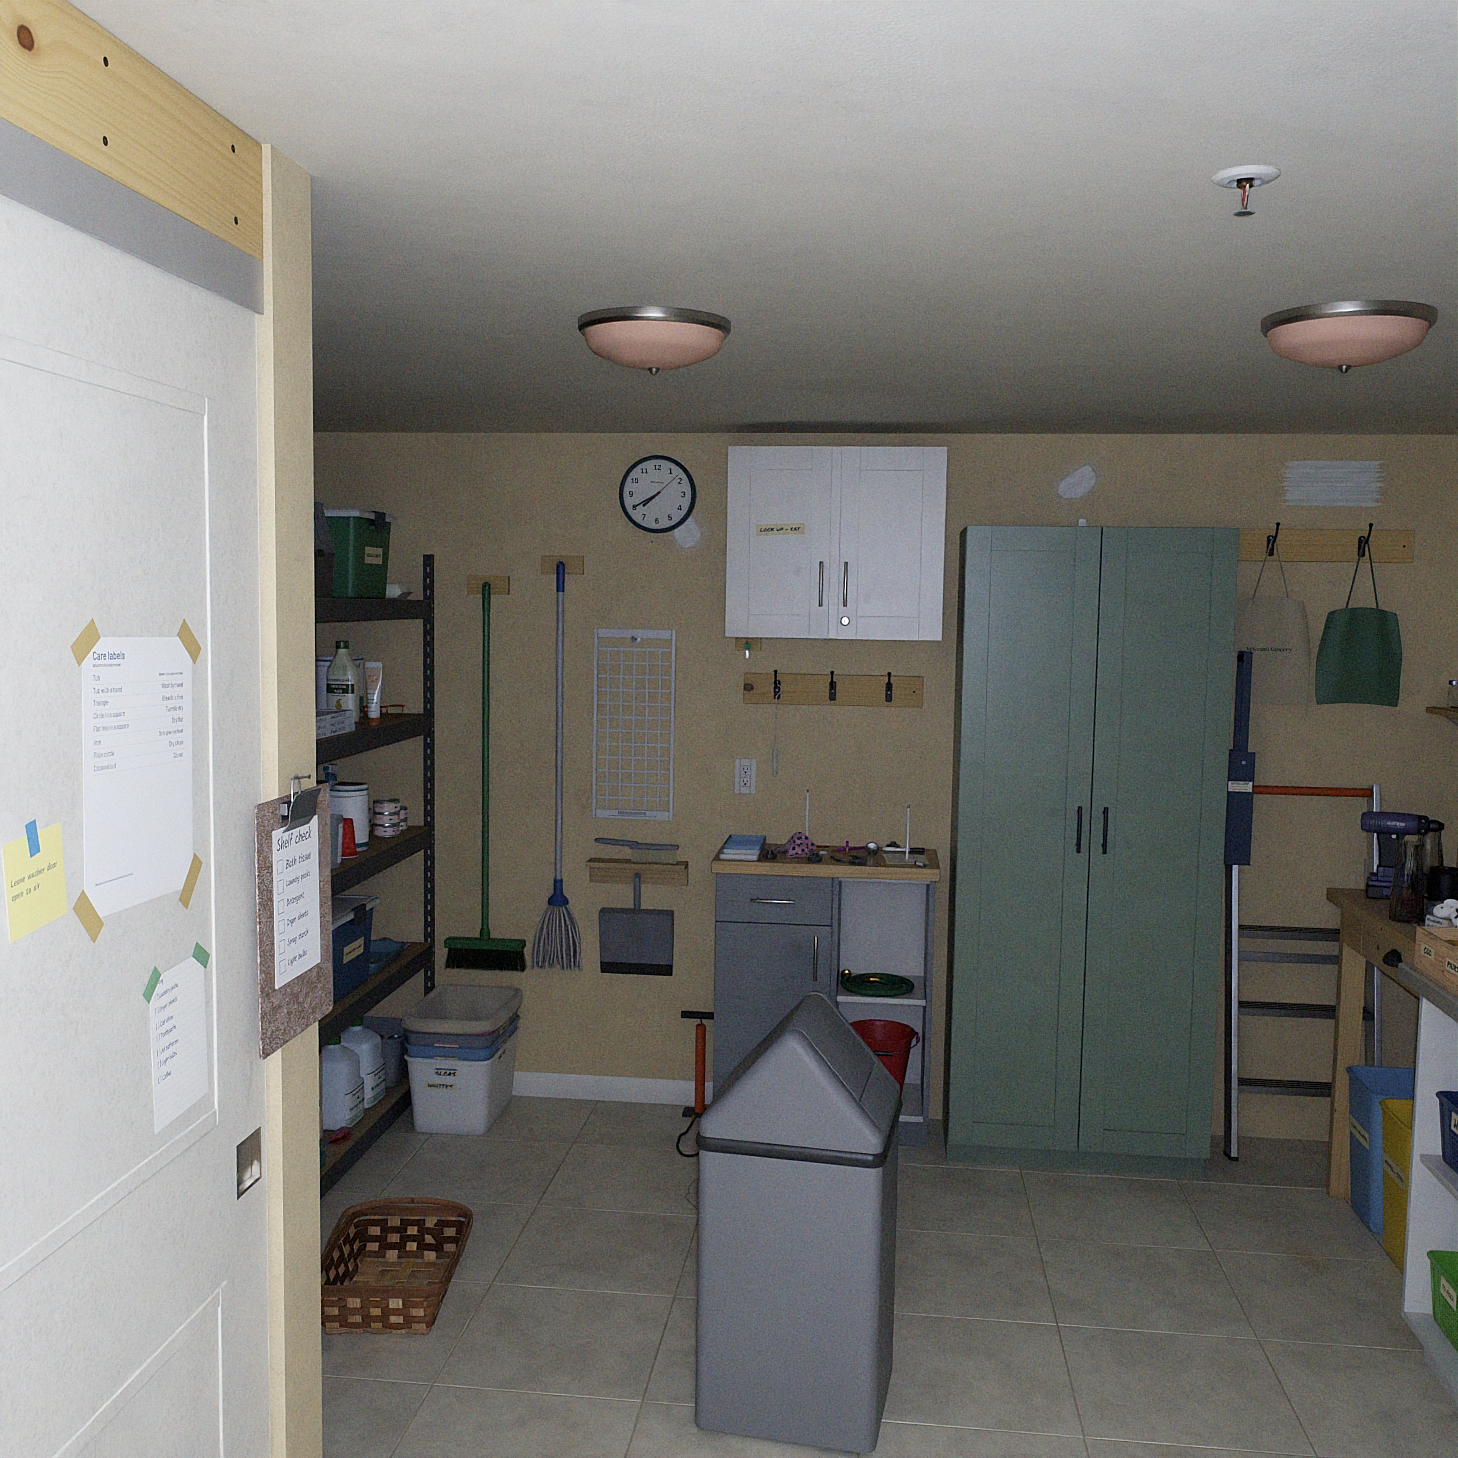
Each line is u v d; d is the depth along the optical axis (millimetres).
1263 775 4453
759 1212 2799
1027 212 1958
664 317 2626
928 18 1317
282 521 1774
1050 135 1638
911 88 1496
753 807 4650
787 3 1289
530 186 1873
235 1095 1722
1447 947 2928
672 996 4736
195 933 1610
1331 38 1349
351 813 4238
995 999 4187
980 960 4182
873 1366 2780
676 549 4608
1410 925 3563
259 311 1717
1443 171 1748
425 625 4715
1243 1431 2915
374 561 4252
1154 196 1873
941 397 3704
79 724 1367
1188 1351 3226
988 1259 3665
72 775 1358
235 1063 1719
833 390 3613
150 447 1485
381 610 4225
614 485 4614
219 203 1609
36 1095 1313
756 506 4295
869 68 1442
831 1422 2801
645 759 4649
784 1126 2773
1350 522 4359
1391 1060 4480
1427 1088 3140
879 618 4273
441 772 4764
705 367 3291
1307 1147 4467
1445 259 2181
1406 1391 3074
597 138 1674
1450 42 1354
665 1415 2939
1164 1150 4158
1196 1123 4141
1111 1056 4161
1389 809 4417
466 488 4672
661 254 2228
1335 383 3378
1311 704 4418
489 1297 3424
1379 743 4404
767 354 3106
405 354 3179
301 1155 1884
